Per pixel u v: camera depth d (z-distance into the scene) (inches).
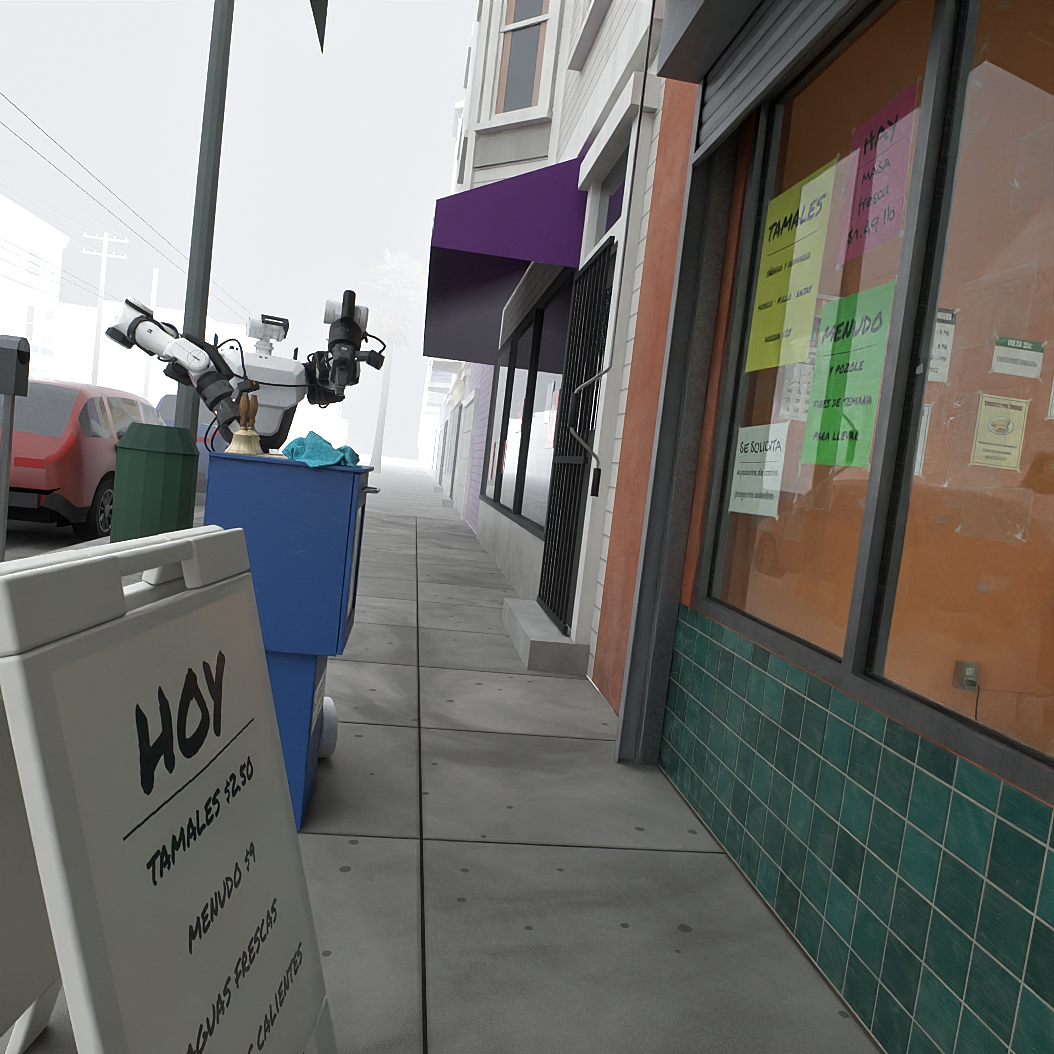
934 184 68.09
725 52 102.53
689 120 135.09
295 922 49.23
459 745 116.53
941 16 67.30
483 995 61.96
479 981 63.61
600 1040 58.39
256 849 45.03
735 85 98.18
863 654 71.14
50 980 50.38
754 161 105.71
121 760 32.76
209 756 40.91
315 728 89.85
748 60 94.11
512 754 115.36
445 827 89.91
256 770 46.77
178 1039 33.75
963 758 55.58
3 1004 44.21
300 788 84.50
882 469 69.79
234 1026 39.03
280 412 102.57
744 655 92.50
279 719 83.56
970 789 54.51
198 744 39.89
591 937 71.56
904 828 61.10
